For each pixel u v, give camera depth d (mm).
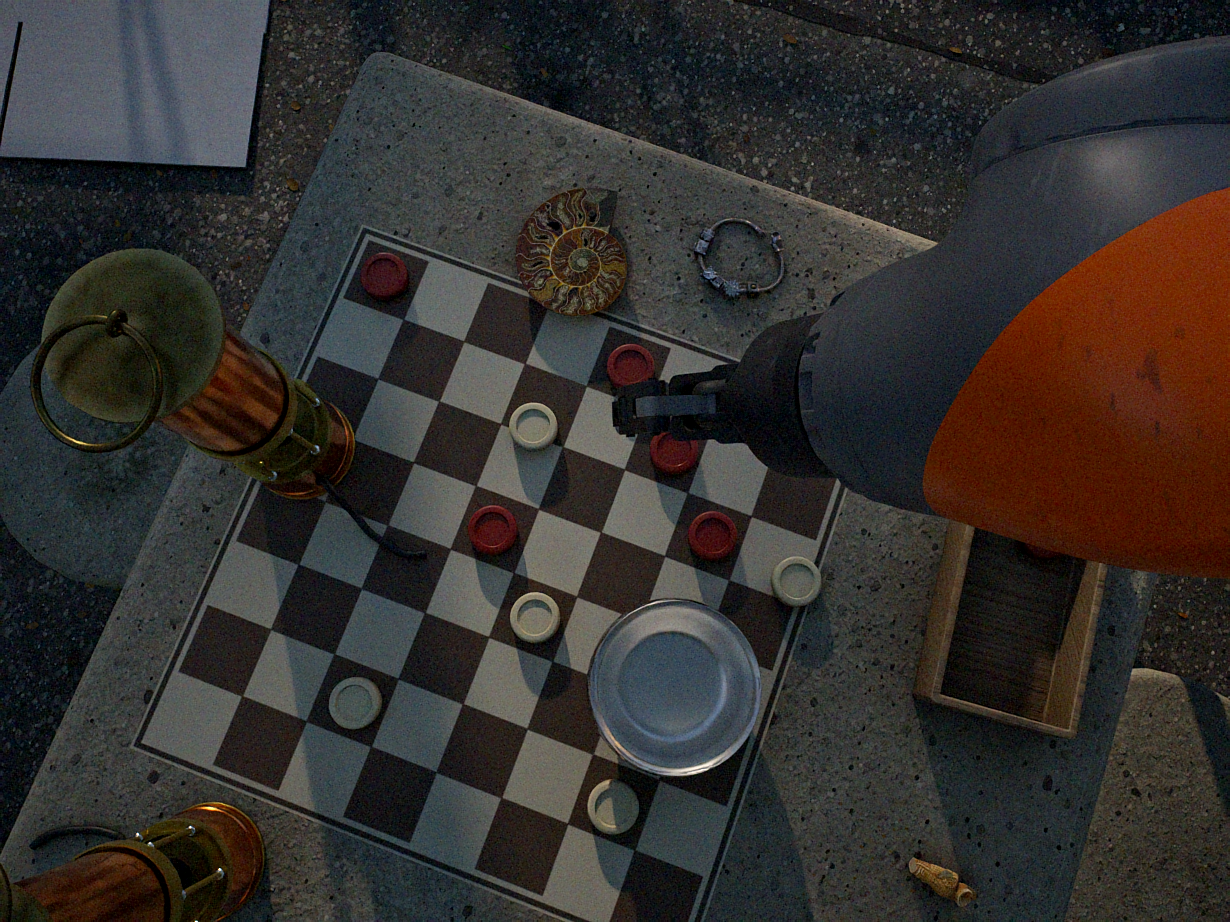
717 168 795
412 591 729
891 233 783
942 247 341
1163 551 275
